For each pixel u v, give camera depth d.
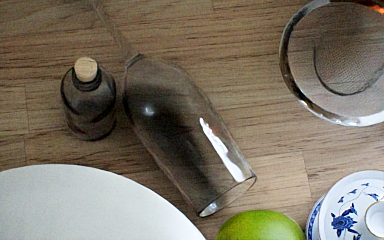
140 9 0.693
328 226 0.585
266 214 0.593
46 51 0.674
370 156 0.663
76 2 0.691
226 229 0.591
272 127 0.665
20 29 0.679
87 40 0.680
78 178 0.469
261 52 0.687
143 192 0.471
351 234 0.575
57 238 0.449
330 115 0.643
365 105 0.677
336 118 0.643
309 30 0.697
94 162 0.645
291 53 0.660
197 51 0.683
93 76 0.564
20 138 0.648
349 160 0.660
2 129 0.649
